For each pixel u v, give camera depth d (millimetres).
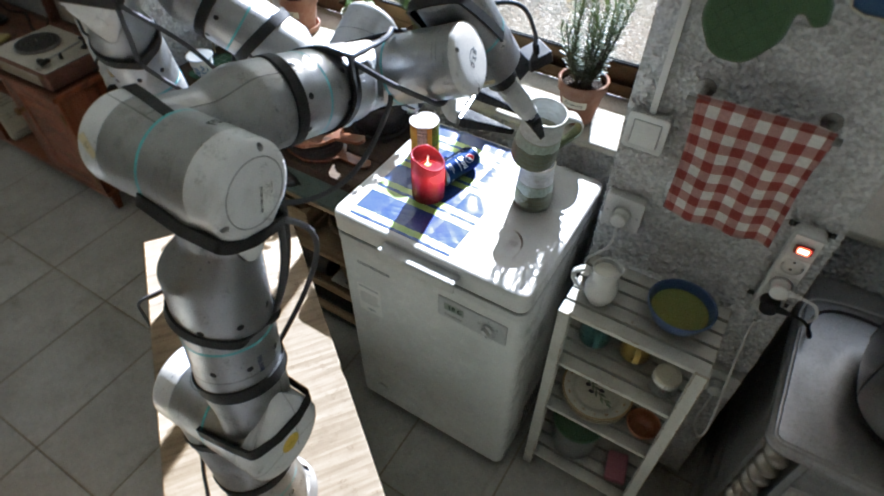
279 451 751
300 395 774
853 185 1008
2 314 2253
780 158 974
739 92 1015
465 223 1369
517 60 907
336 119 714
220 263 550
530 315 1286
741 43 903
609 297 1257
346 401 1212
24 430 1923
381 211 1397
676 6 983
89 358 2115
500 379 1471
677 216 1242
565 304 1306
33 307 2277
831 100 944
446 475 1820
